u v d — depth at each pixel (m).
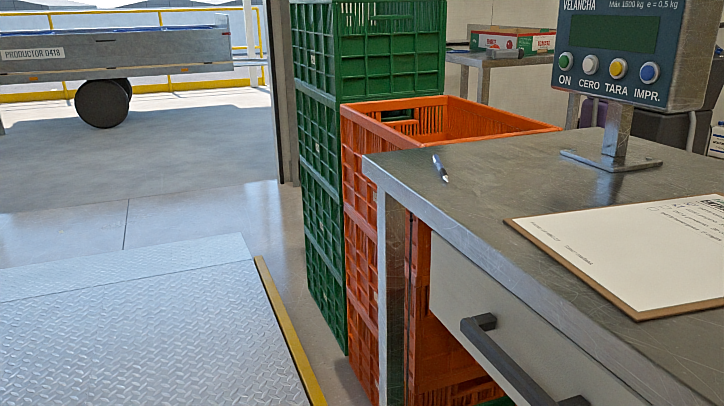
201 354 1.813
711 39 0.699
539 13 3.900
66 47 4.899
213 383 1.673
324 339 1.940
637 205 0.669
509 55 2.308
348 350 1.777
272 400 1.596
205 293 2.194
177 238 2.804
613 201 0.695
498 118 1.359
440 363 1.274
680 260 0.529
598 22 0.807
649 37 0.727
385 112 2.063
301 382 1.704
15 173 3.972
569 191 0.734
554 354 0.504
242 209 3.180
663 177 0.783
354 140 1.422
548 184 0.763
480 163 0.867
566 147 0.949
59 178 3.835
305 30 1.716
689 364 0.386
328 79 1.592
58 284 2.306
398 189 0.797
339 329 1.868
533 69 4.039
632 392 0.419
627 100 0.778
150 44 5.137
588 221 0.625
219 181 3.699
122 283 2.287
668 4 0.694
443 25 1.562
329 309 1.982
